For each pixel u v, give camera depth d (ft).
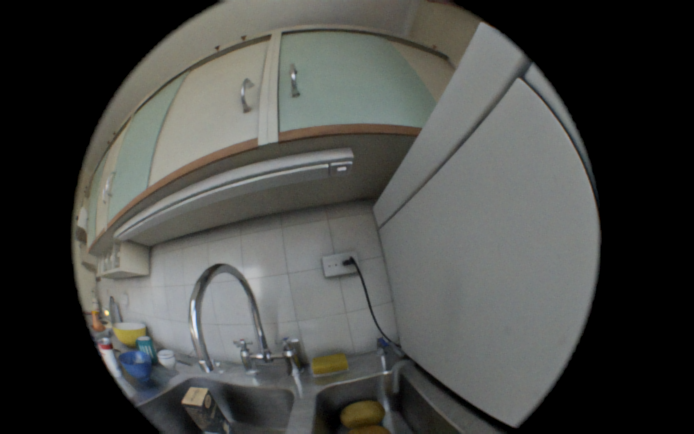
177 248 1.561
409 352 1.068
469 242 0.495
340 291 1.600
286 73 0.822
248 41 0.722
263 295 1.538
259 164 0.902
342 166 0.990
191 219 1.305
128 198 0.652
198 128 0.798
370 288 1.622
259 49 0.819
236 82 0.818
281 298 1.546
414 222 0.882
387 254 1.373
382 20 1.043
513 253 0.296
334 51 0.860
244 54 0.802
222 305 1.466
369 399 0.906
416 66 1.000
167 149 0.760
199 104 0.782
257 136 0.858
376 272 1.665
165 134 0.743
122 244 0.877
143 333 0.911
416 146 0.686
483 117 0.278
